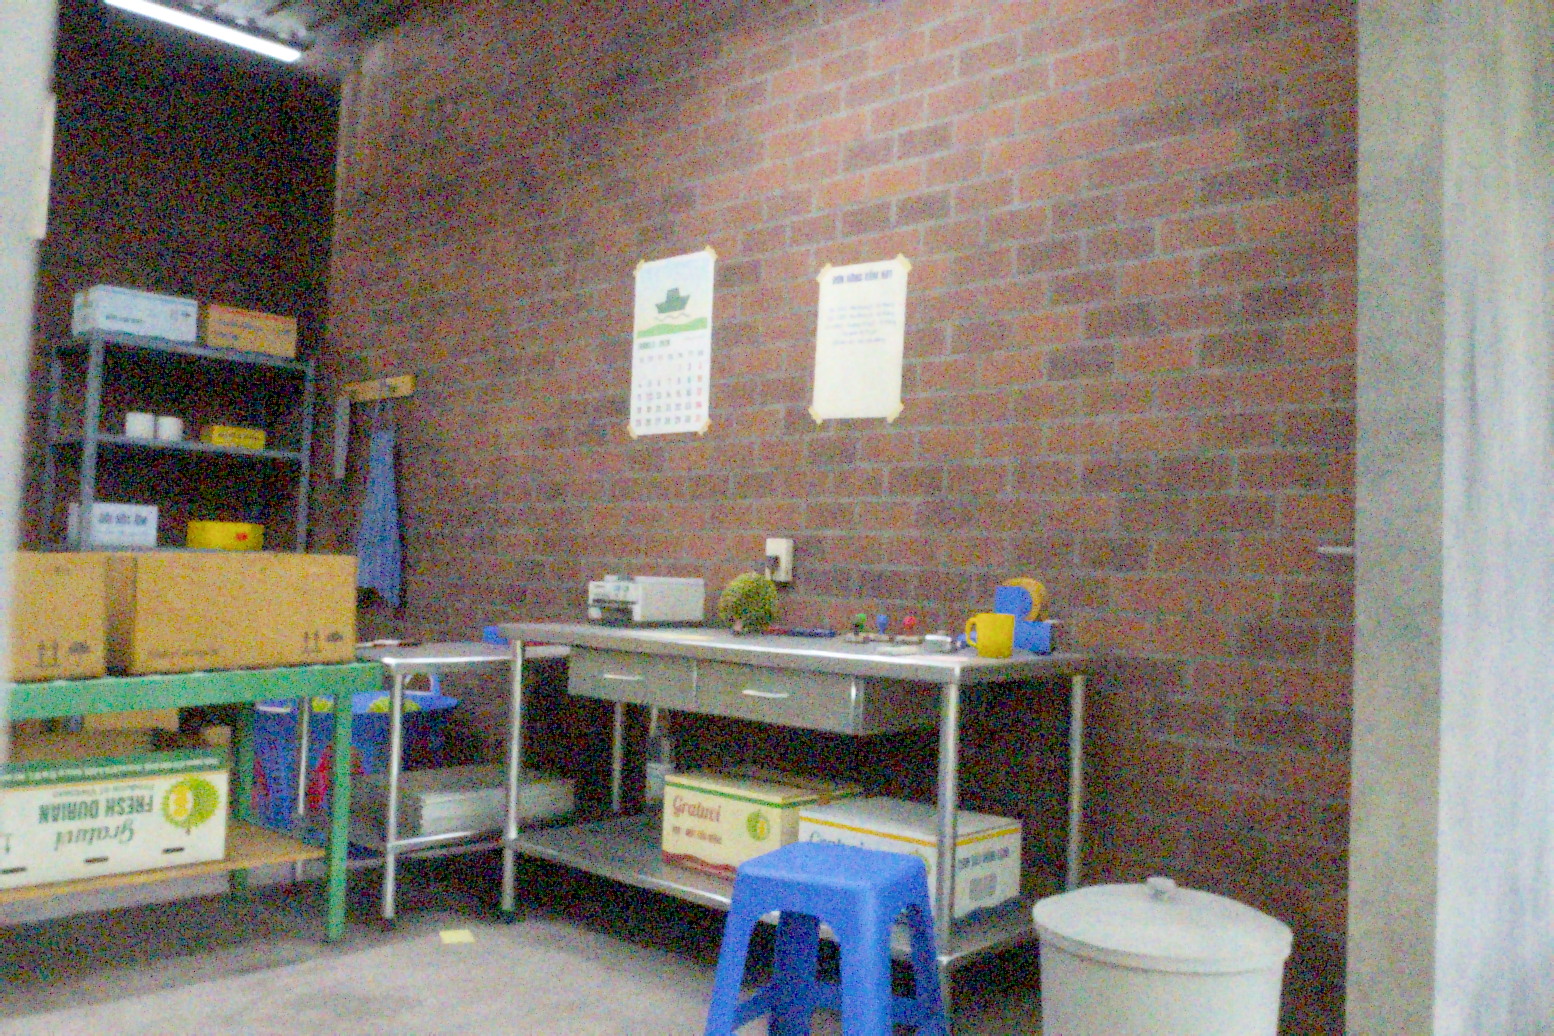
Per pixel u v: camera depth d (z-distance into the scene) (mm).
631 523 4042
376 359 5141
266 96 5747
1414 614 1787
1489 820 1962
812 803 3003
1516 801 2099
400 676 3318
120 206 5270
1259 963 1737
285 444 5618
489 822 3601
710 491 3813
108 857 2815
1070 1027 1810
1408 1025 1757
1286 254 2695
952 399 3249
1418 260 1810
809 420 3568
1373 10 1870
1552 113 2370
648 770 3601
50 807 2722
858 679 2675
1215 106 2820
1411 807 1774
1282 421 2681
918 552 3292
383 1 5505
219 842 2999
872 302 3440
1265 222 2729
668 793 3186
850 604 3432
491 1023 2648
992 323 3182
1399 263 1828
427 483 4836
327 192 5503
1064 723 2983
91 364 4745
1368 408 1846
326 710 4146
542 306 4420
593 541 4162
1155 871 2810
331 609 3232
